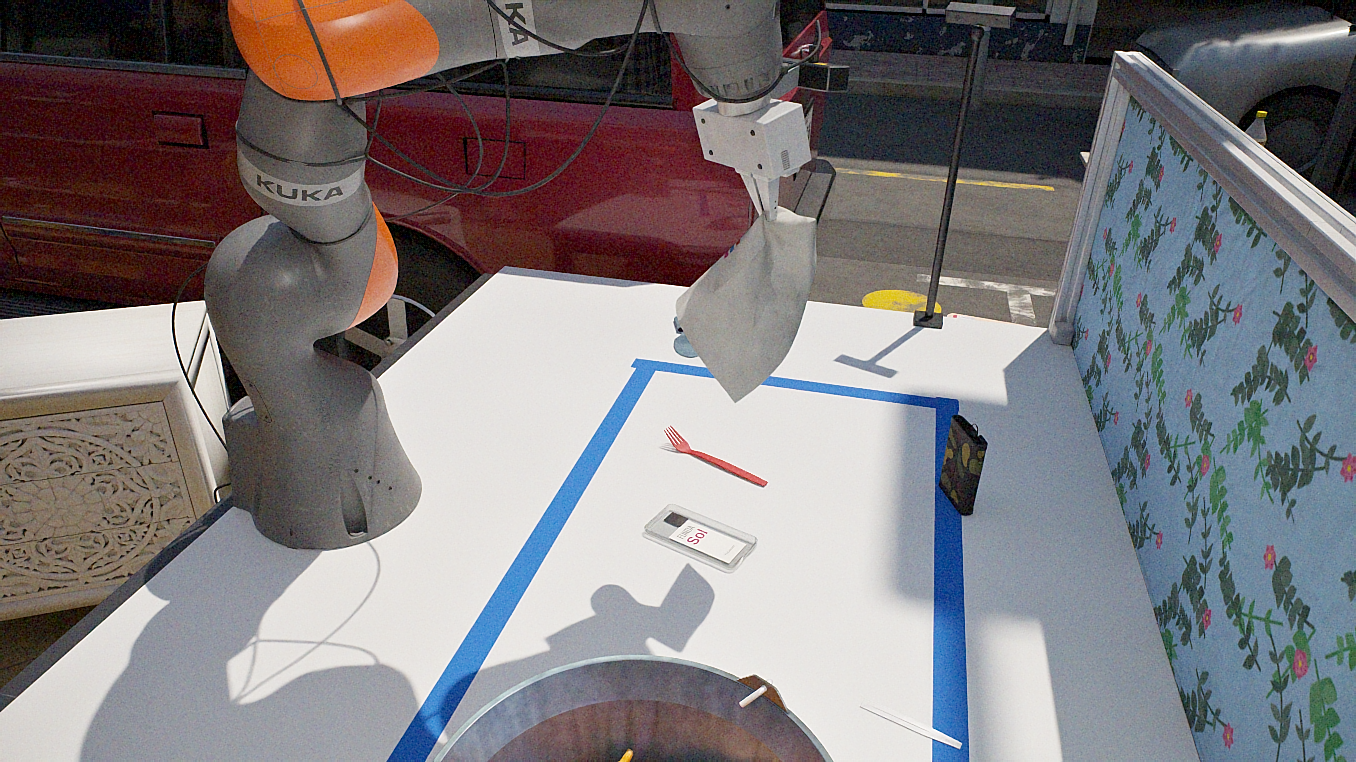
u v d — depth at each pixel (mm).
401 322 2619
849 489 1432
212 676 1072
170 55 2438
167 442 1995
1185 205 1300
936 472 1479
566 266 2351
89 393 1898
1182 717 1048
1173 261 1319
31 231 2731
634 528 1334
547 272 2199
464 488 1413
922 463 1501
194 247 2606
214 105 2408
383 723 1017
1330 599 781
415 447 1512
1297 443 876
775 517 1365
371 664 1093
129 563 2104
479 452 1503
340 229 1080
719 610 1187
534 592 1210
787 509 1383
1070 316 1914
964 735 1019
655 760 818
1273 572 889
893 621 1176
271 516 1281
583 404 1648
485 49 884
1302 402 877
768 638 1145
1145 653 1136
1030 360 1840
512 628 1151
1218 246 1152
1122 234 1620
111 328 2145
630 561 1269
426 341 1858
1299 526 851
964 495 1362
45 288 2916
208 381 2216
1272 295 976
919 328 1963
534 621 1162
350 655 1105
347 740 996
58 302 2940
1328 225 816
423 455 1491
